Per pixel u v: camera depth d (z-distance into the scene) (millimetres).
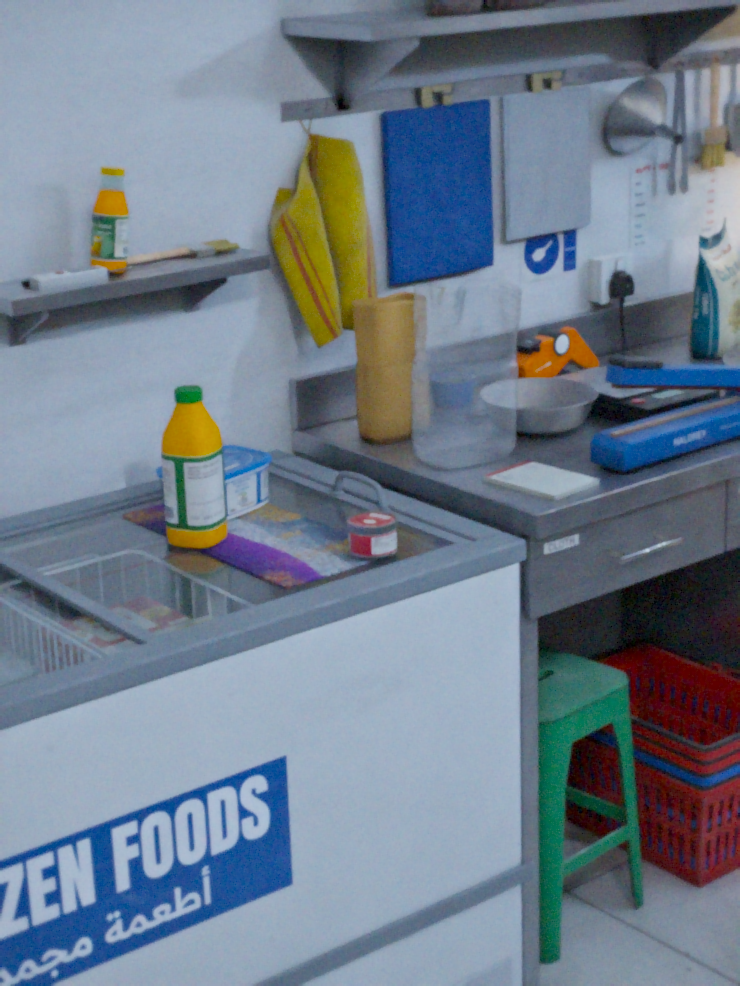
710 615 3706
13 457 2936
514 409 3111
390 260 3284
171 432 2720
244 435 3205
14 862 2314
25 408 2929
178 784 2446
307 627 2521
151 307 3030
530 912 3069
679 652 3711
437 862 2784
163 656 2384
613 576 2970
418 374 3150
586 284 3630
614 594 3890
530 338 3417
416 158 3269
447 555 2691
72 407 2982
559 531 2826
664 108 3523
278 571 2667
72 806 2349
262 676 2492
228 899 2545
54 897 2364
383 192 3269
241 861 2544
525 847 3024
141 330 3028
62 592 2613
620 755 3282
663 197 3704
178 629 2472
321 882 2646
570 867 3224
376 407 3122
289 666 2517
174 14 2931
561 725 3139
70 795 2343
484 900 2861
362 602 2572
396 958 2777
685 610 3758
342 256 3146
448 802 2769
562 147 3480
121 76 2899
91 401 3001
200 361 3113
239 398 3180
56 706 2300
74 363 2965
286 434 3260
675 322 3779
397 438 3154
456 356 3433
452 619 2686
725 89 3745
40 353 2923
